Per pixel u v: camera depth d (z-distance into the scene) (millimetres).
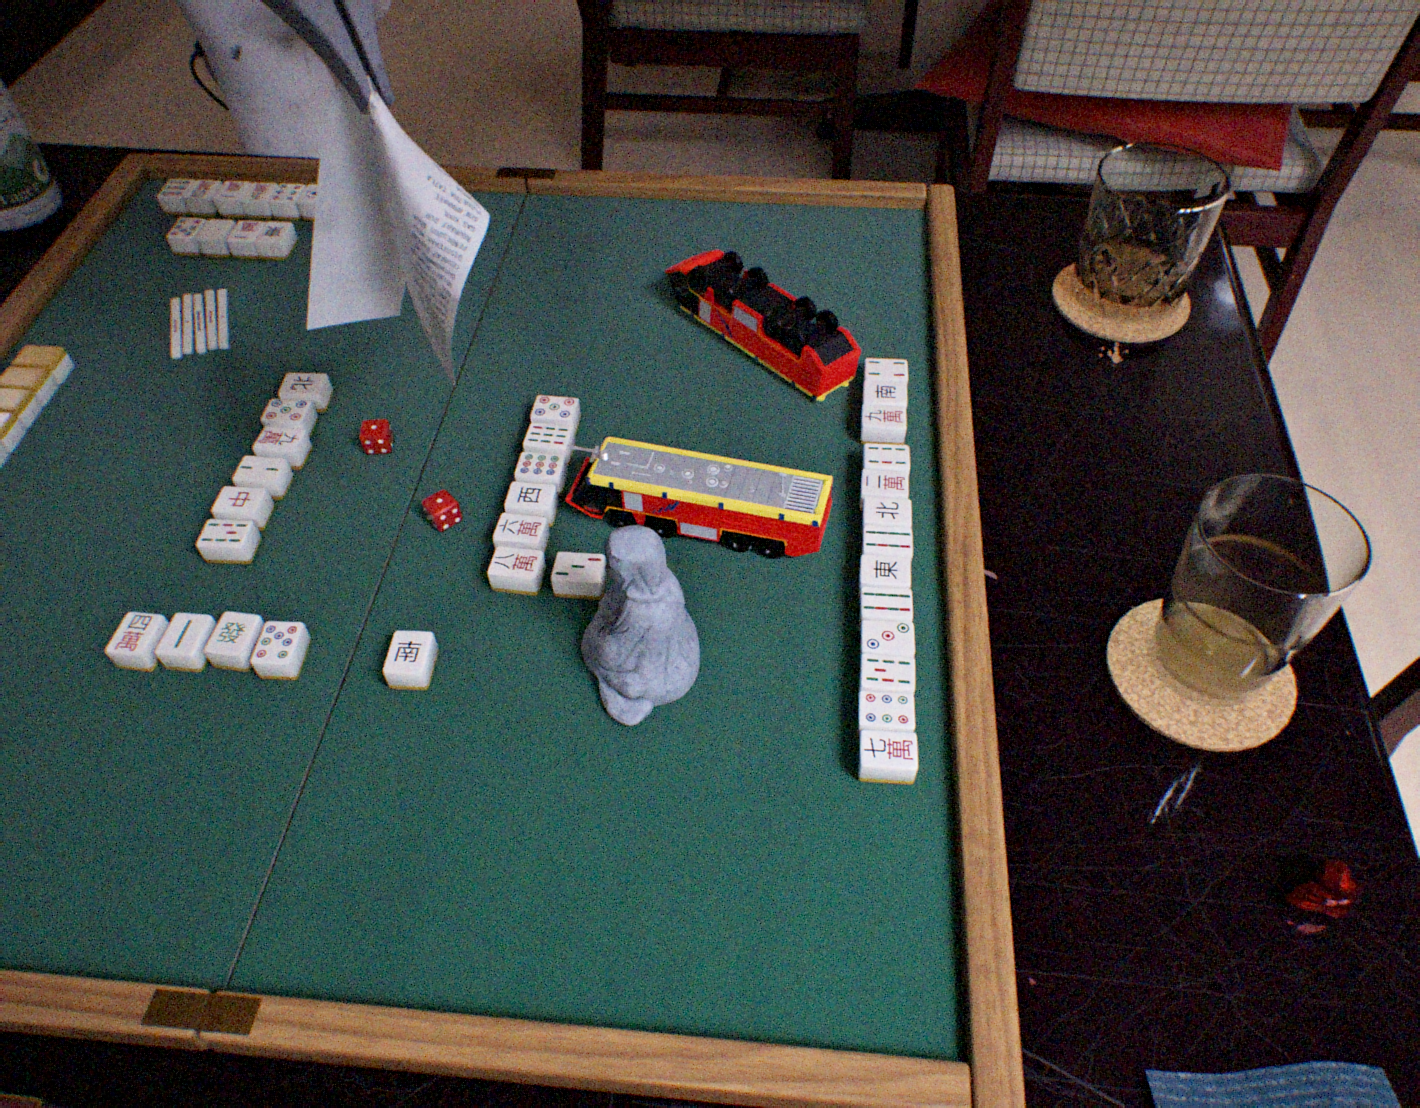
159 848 482
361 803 494
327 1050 417
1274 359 1585
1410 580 1316
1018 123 1417
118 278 757
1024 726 527
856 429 647
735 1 1679
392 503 614
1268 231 1386
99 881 472
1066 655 553
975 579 559
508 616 562
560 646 549
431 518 595
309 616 564
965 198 824
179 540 599
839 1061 410
